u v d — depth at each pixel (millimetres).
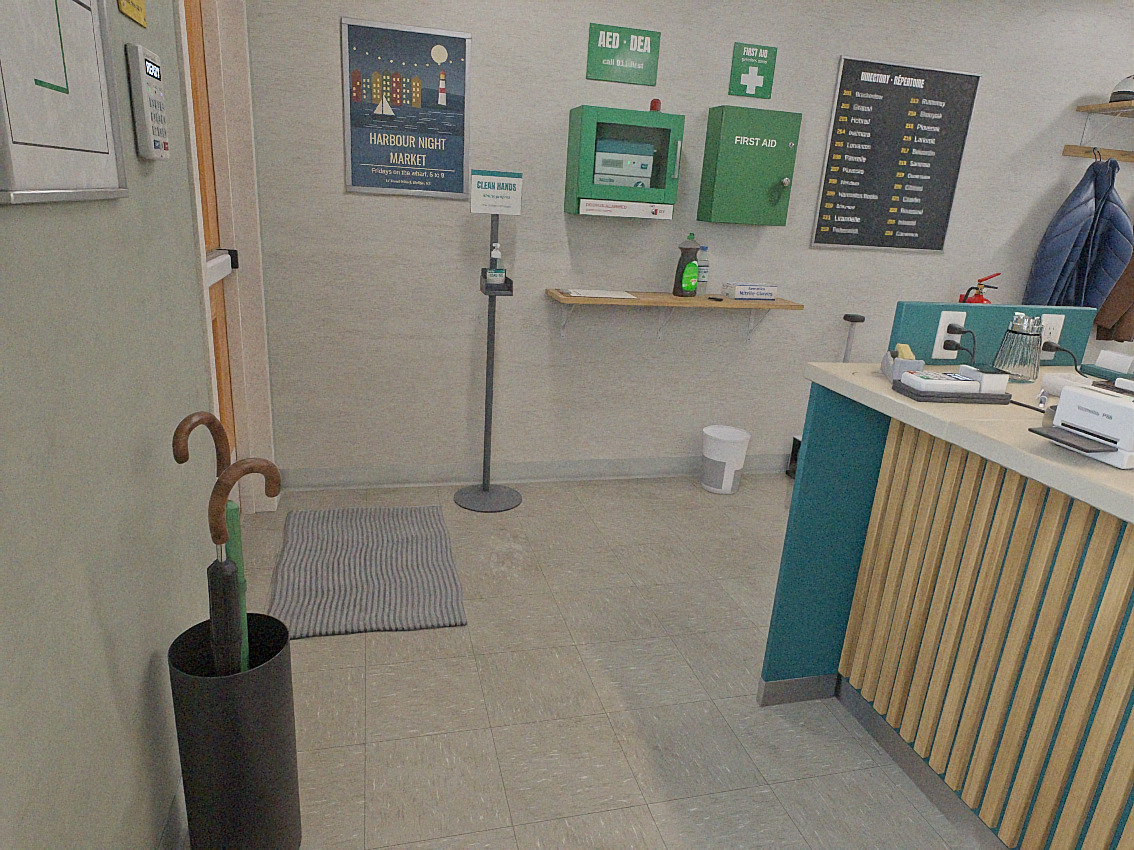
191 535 1618
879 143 3315
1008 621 1458
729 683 2056
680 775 1713
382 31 2676
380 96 2741
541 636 2216
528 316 3159
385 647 2113
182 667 1335
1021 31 3325
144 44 1341
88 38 1054
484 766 1700
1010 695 1455
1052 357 1844
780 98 3139
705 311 3364
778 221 3154
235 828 1315
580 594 2465
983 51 3309
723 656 2178
